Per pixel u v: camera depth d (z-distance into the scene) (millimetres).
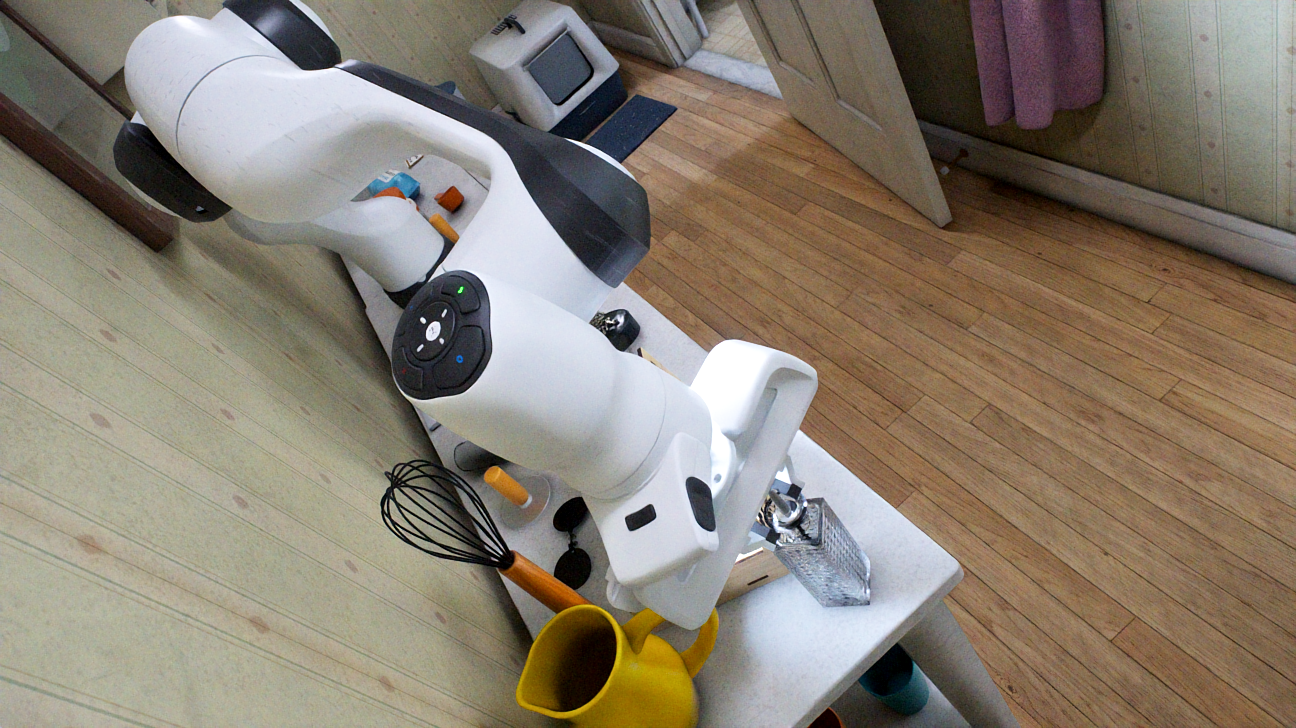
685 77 3130
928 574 673
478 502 641
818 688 664
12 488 408
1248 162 1374
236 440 668
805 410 577
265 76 551
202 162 555
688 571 542
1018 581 1417
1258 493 1308
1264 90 1250
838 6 1656
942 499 1580
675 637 760
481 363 388
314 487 727
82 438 491
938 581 665
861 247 2099
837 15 1692
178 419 612
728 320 2193
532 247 468
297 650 508
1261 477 1319
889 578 688
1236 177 1418
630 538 469
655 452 459
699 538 445
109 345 611
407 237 1093
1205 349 1489
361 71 539
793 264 2193
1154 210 1624
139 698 372
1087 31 1397
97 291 666
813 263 2156
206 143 548
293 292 1229
